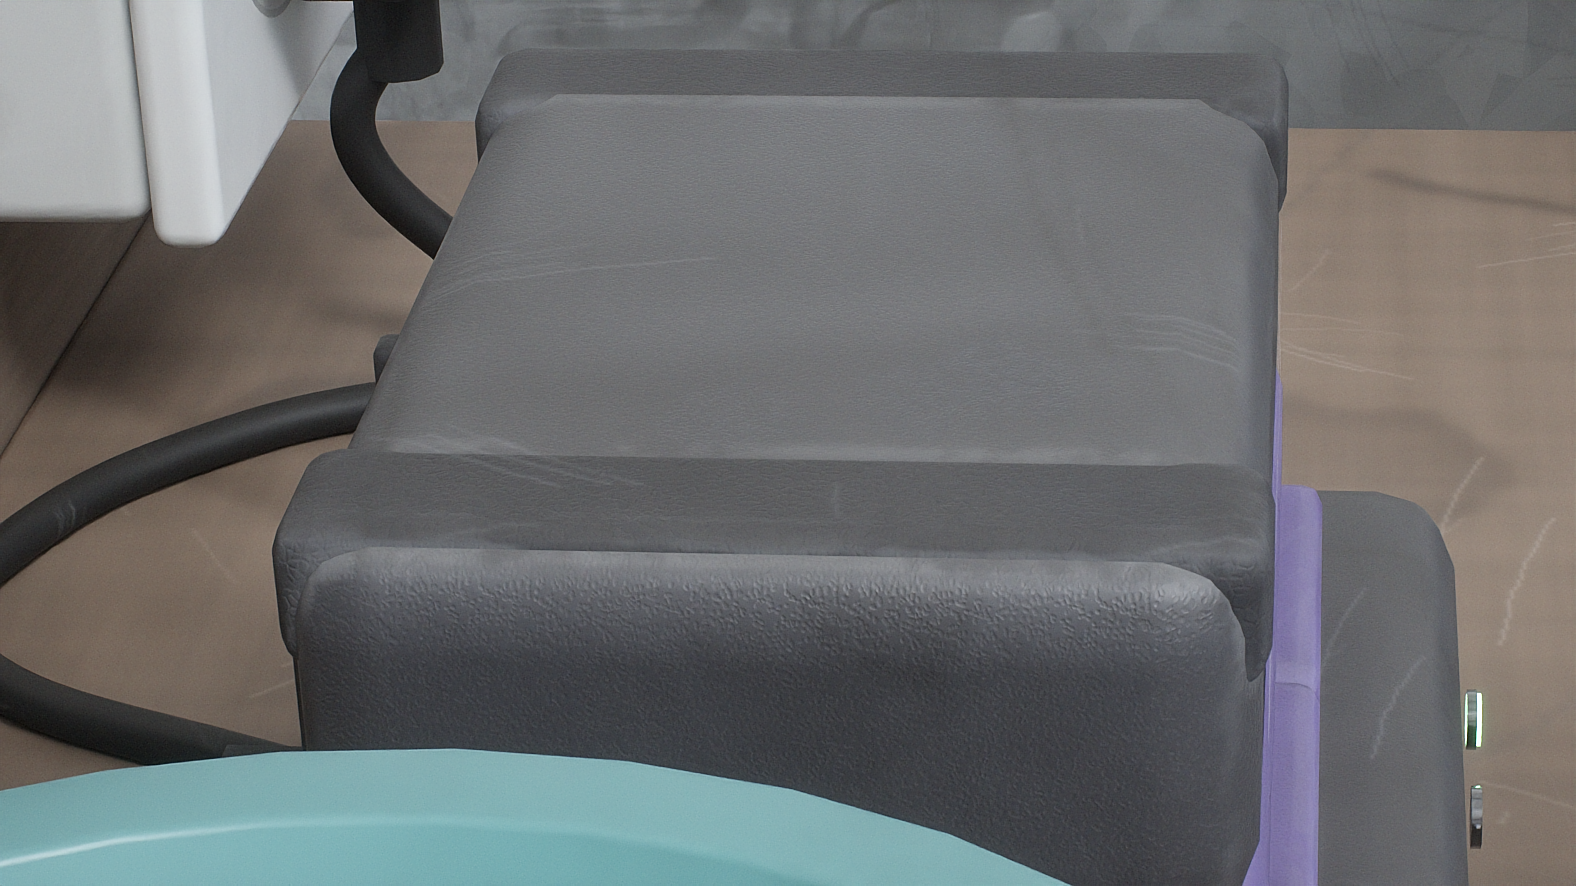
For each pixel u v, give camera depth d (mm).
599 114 379
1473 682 494
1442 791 388
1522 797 471
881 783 309
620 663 307
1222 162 366
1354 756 389
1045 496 310
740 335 337
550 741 311
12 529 528
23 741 494
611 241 354
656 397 327
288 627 313
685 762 310
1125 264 346
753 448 319
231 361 584
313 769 247
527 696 309
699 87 384
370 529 310
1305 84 728
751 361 332
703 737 309
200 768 248
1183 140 369
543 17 738
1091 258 347
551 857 241
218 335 592
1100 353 331
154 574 530
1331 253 603
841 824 240
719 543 307
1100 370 329
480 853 242
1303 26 724
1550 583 515
